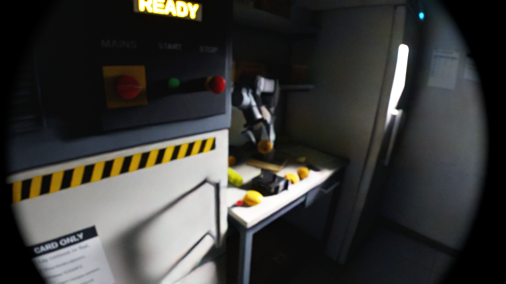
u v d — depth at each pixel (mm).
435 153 1609
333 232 1558
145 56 412
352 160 1351
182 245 636
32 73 296
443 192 1600
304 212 1730
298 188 976
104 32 350
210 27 489
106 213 453
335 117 1380
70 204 396
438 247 1660
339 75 1302
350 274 1504
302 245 1573
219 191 594
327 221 1493
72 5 310
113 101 392
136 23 382
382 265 1569
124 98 393
